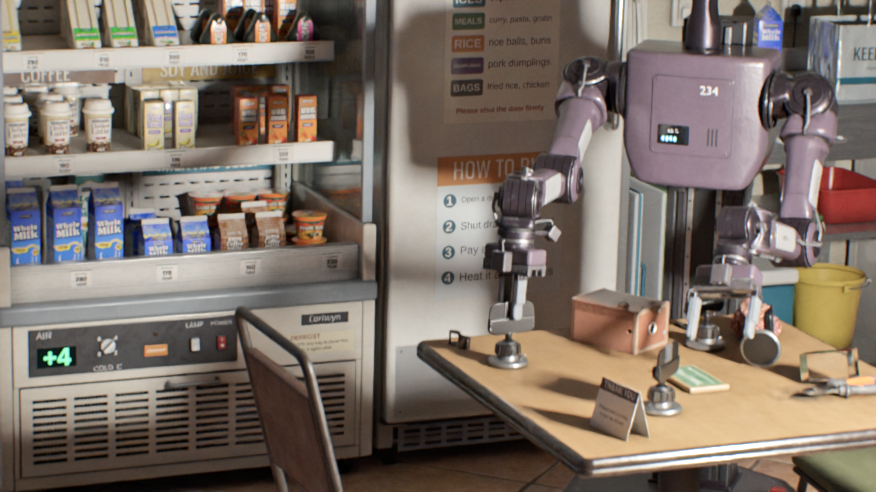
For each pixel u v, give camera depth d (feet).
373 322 19.187
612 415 13.049
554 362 14.376
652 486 16.814
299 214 19.453
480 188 19.227
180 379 18.680
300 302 18.860
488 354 14.509
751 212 14.063
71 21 18.743
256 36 19.120
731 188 15.649
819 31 21.121
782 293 21.482
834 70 20.881
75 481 18.572
